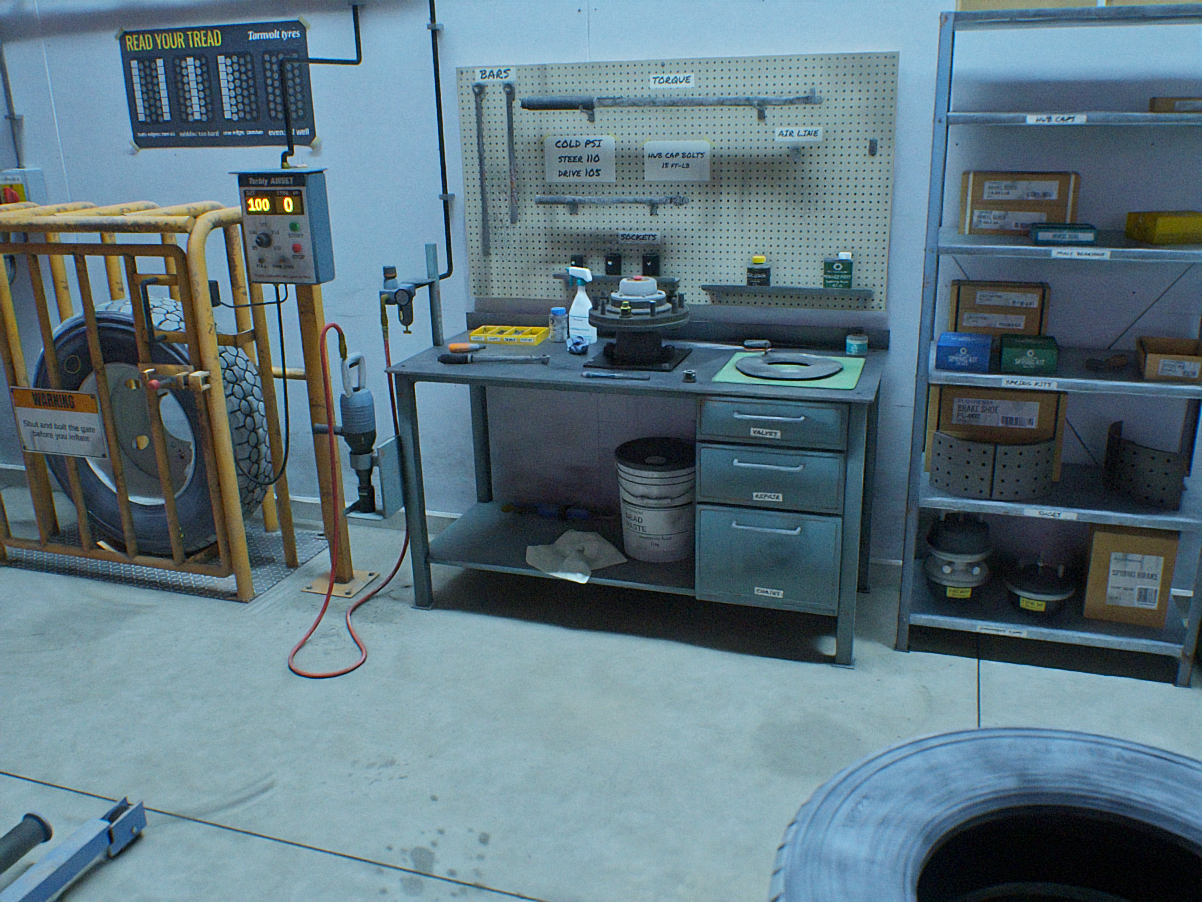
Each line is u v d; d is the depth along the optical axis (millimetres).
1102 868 2015
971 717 3037
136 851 2568
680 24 3490
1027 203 3123
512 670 3364
